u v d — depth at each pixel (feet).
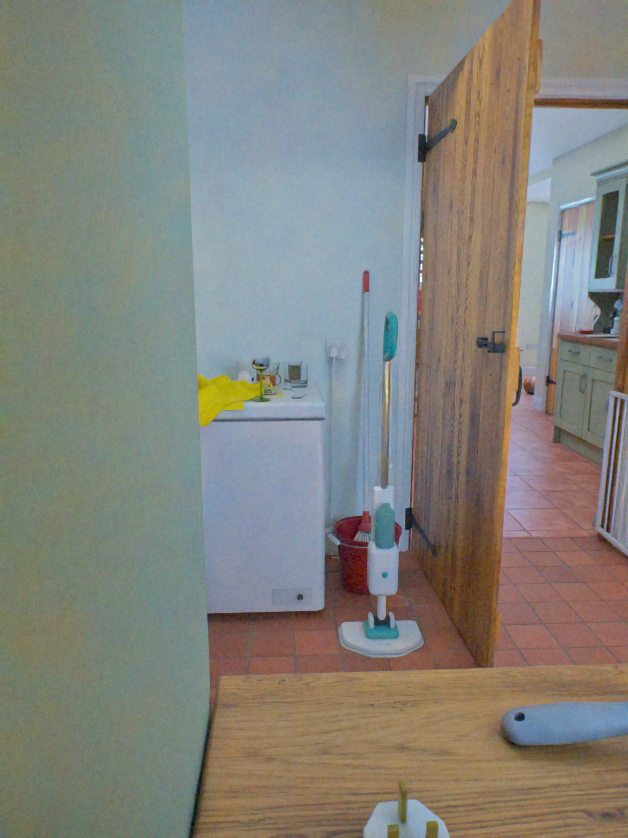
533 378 23.702
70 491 0.583
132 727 0.809
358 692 1.694
